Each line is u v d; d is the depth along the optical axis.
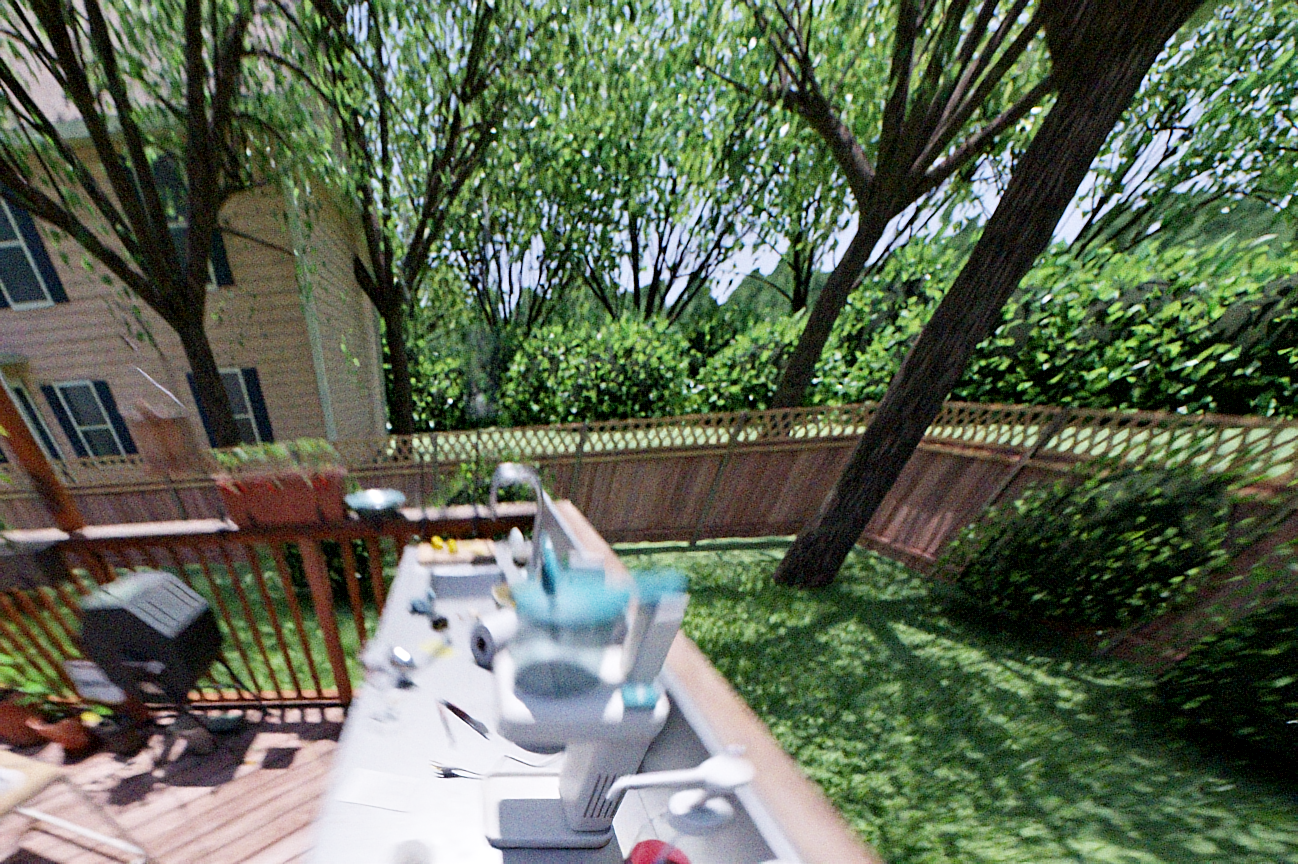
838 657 3.963
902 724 3.234
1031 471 4.213
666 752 0.640
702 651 4.128
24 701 2.229
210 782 2.252
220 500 6.542
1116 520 3.333
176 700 2.028
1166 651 2.987
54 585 2.016
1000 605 3.939
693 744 0.567
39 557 1.933
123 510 6.711
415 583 1.573
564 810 0.701
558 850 0.661
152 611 1.807
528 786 0.747
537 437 5.793
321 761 2.327
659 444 5.783
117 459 6.200
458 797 0.758
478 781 0.785
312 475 1.731
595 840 0.640
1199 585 3.250
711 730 0.550
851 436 5.628
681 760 0.597
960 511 4.809
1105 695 3.313
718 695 0.742
